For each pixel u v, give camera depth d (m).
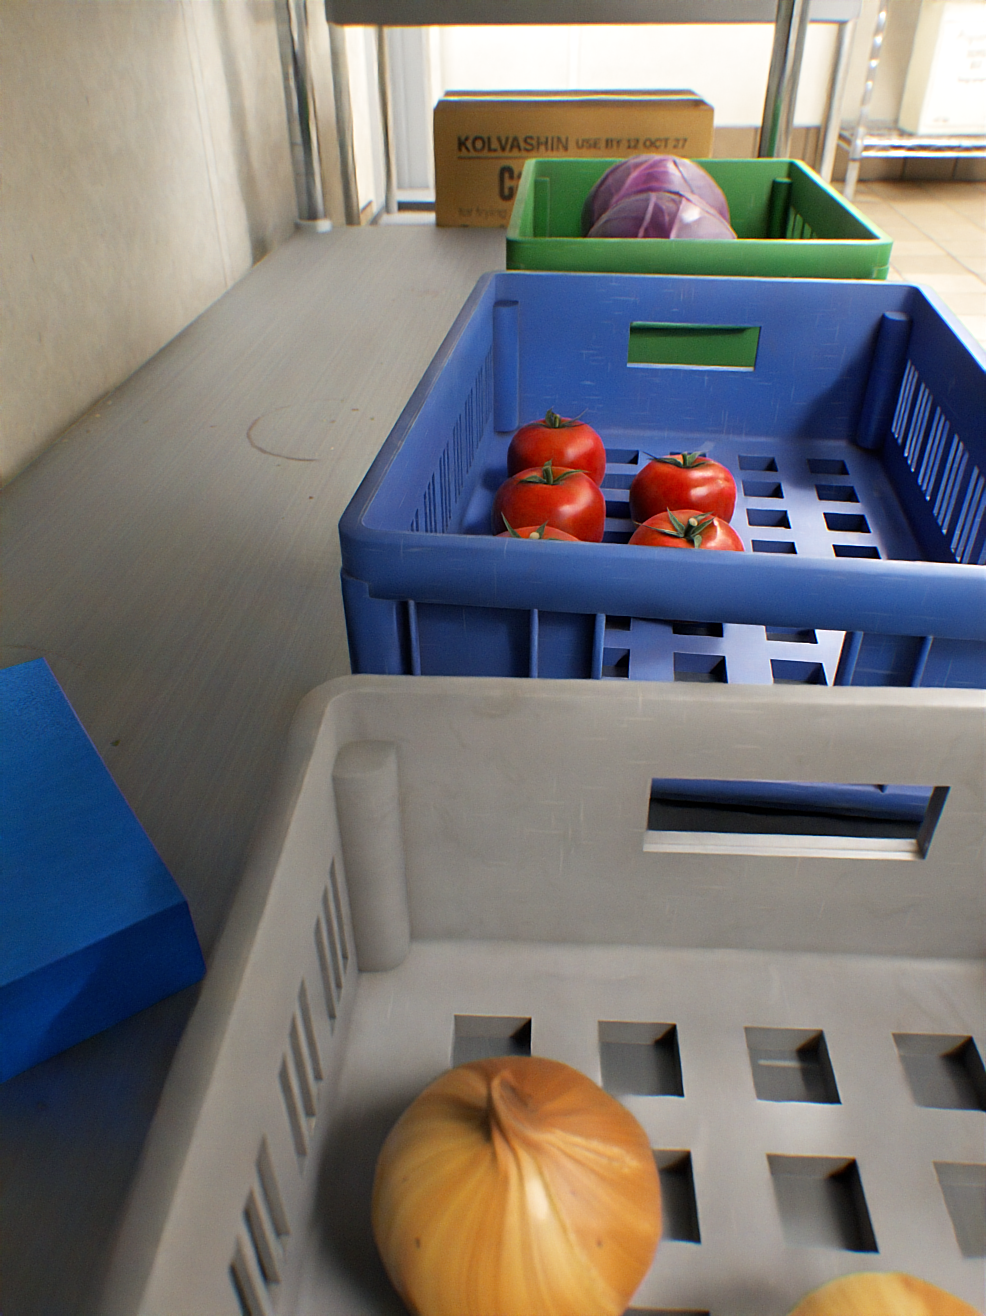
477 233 1.344
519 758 0.298
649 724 0.288
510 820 0.314
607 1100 0.250
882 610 0.350
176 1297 0.168
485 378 0.667
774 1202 0.277
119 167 0.952
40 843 0.351
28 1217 0.287
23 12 0.780
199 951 0.345
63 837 0.354
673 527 0.514
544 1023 0.324
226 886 0.390
